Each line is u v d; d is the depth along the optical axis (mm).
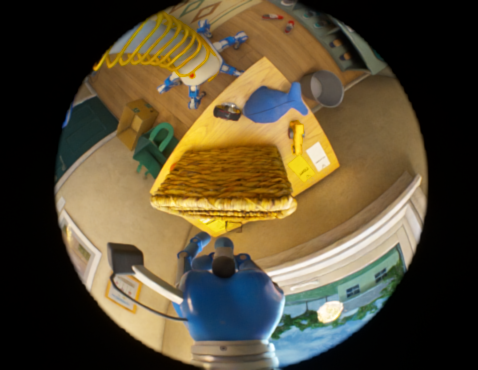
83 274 226
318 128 391
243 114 360
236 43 604
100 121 832
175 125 1159
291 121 393
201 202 265
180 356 193
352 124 523
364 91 525
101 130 840
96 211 599
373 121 398
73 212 380
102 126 860
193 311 54
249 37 638
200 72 653
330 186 468
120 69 668
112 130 973
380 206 244
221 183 312
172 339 337
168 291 60
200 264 132
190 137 453
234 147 452
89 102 653
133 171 1069
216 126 426
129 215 857
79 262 250
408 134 188
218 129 432
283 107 286
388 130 302
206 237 189
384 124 329
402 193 170
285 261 405
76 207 424
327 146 424
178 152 492
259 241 576
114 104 941
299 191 557
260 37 630
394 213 194
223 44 542
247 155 406
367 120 437
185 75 609
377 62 236
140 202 1002
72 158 457
